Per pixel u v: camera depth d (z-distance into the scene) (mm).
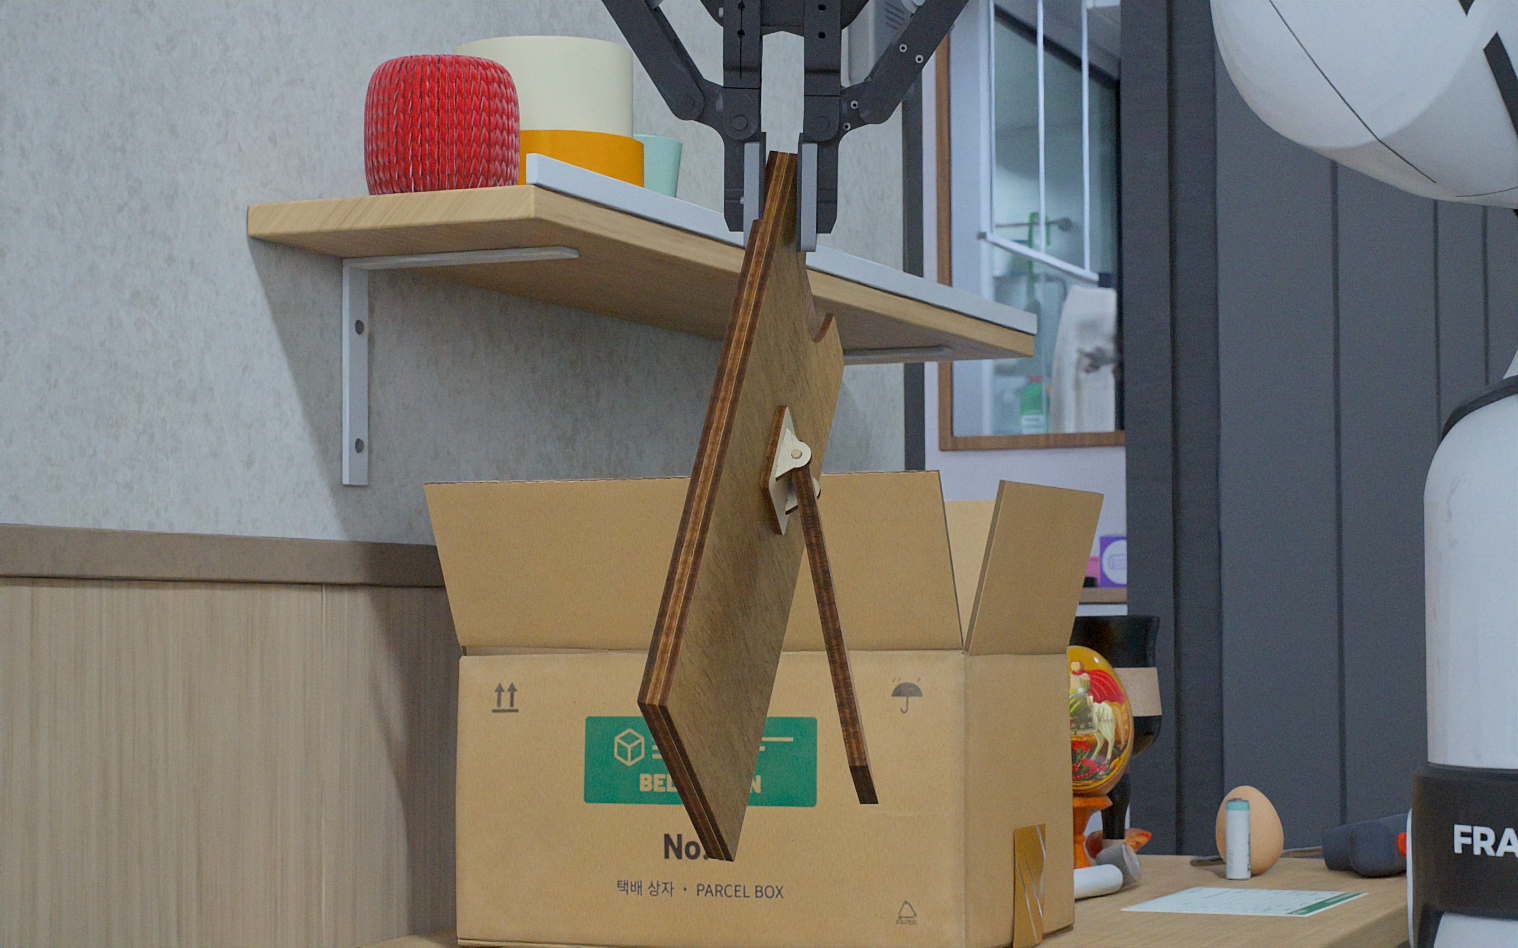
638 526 1420
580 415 1769
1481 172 710
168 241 1370
